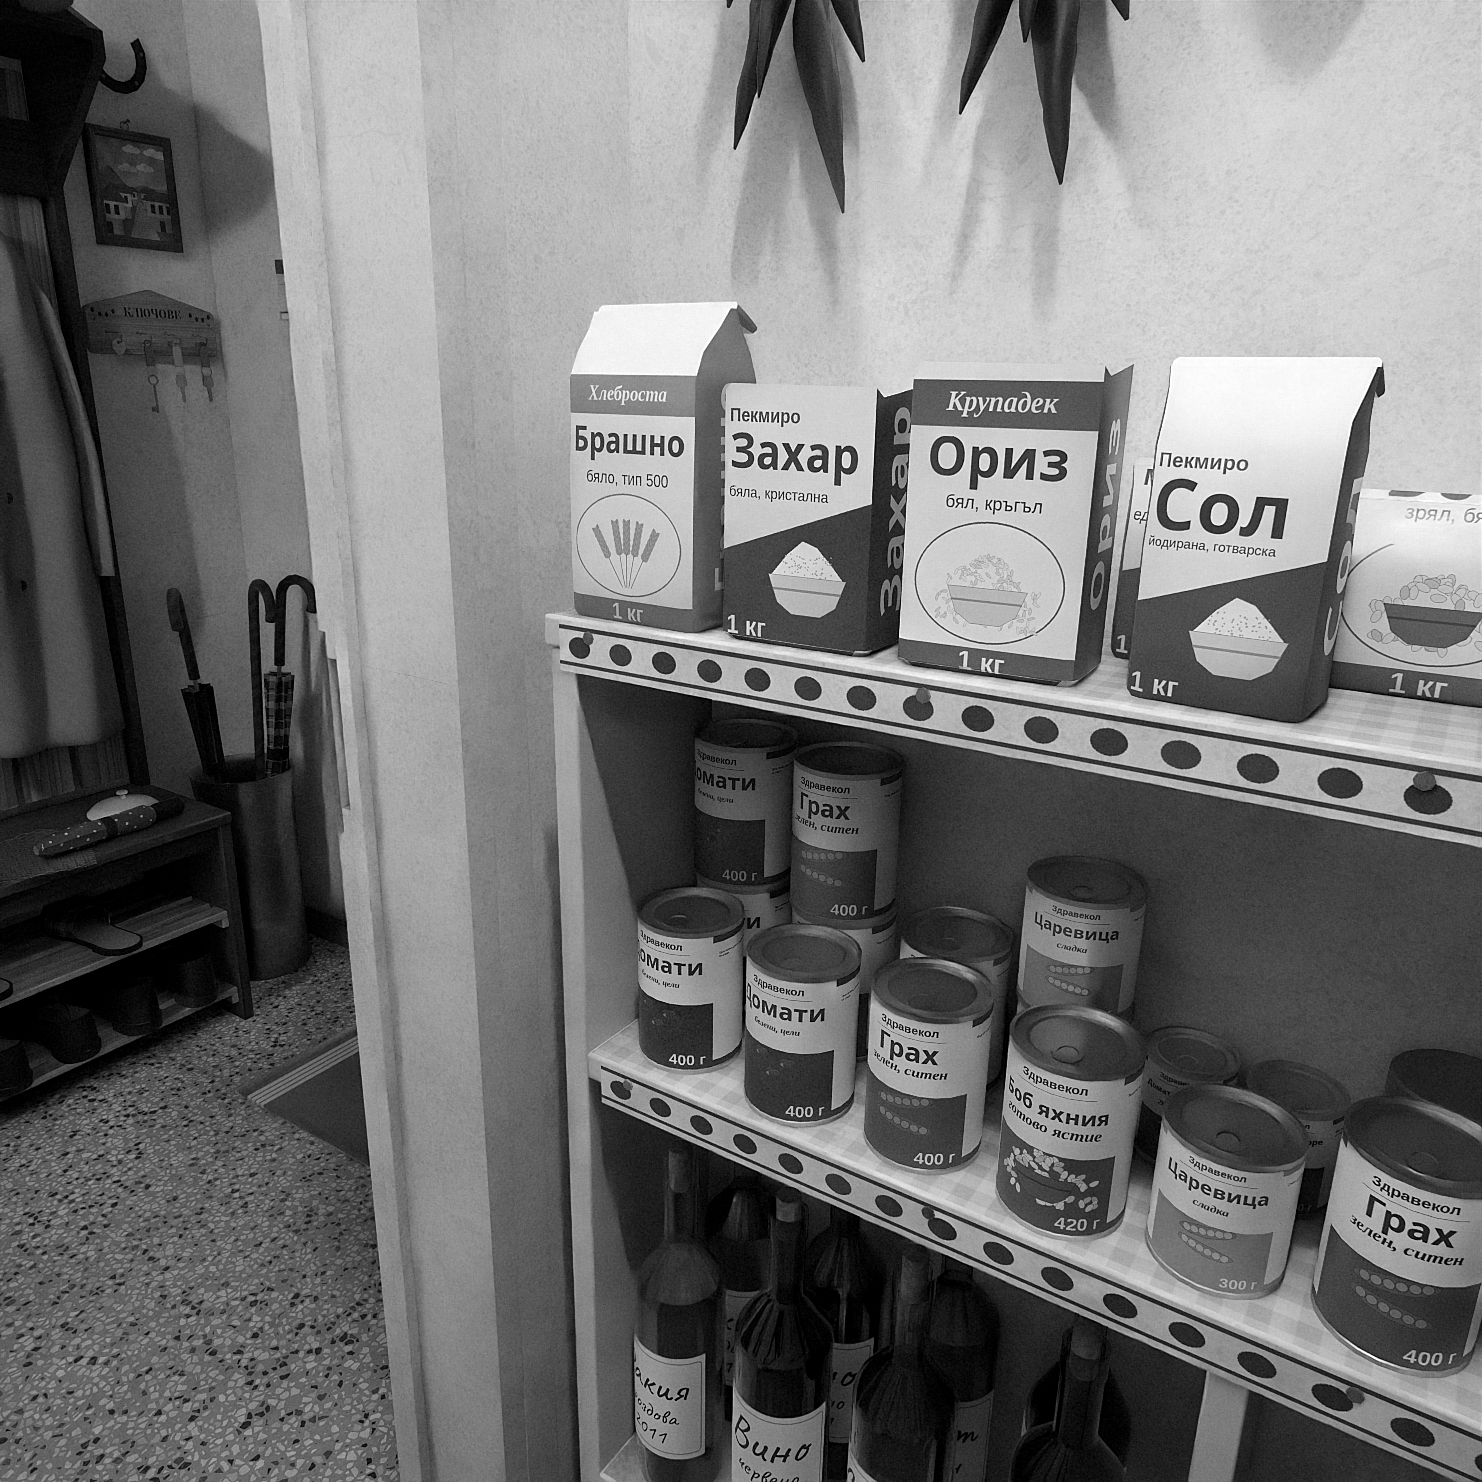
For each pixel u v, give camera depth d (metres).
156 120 2.195
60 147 1.967
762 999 0.733
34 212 2.019
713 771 0.818
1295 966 0.712
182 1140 1.965
